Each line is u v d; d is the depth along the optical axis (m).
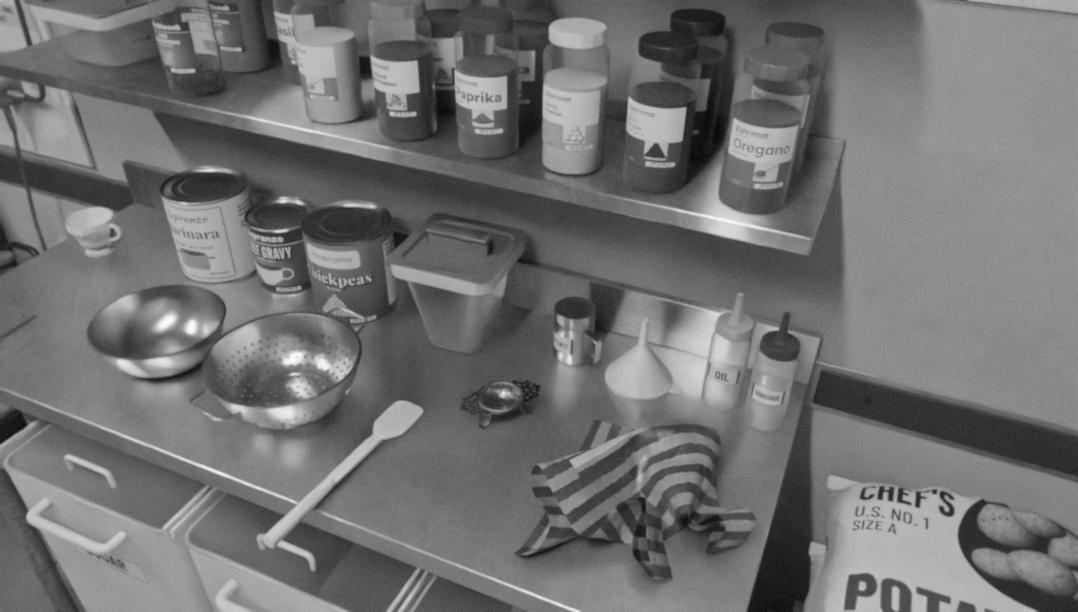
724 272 1.374
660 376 1.367
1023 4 1.003
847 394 1.397
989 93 1.073
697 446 1.167
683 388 1.387
